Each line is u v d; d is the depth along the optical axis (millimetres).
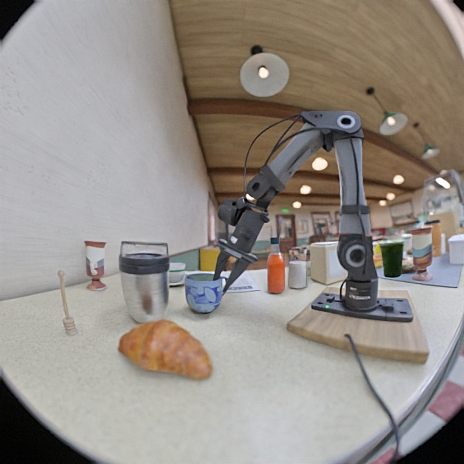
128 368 73
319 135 252
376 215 6651
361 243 174
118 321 156
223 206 382
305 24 499
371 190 4643
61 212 212
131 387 50
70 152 223
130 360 86
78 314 121
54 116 134
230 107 1367
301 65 907
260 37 671
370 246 173
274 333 180
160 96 710
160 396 53
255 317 238
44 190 153
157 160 842
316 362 101
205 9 403
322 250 399
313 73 971
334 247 391
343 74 888
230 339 169
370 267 157
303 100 1355
